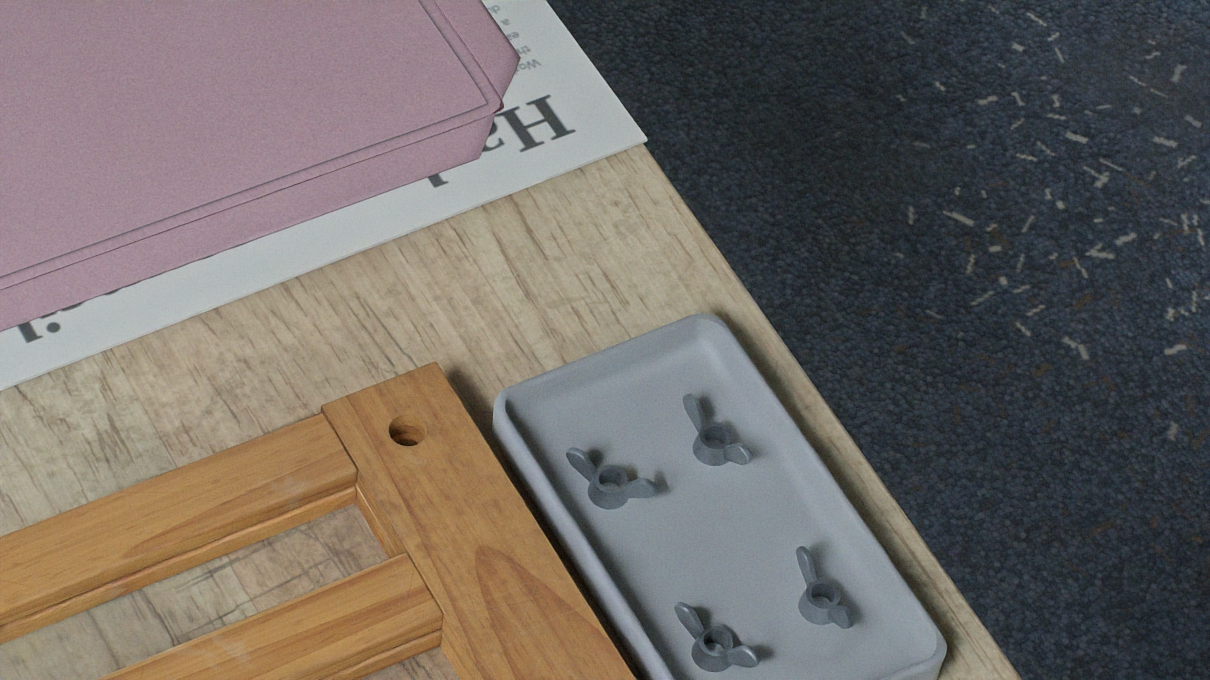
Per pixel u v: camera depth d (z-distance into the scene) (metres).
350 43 0.971
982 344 2.053
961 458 1.996
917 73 2.194
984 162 2.149
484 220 0.936
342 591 0.831
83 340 0.894
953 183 2.135
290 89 0.958
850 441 0.899
